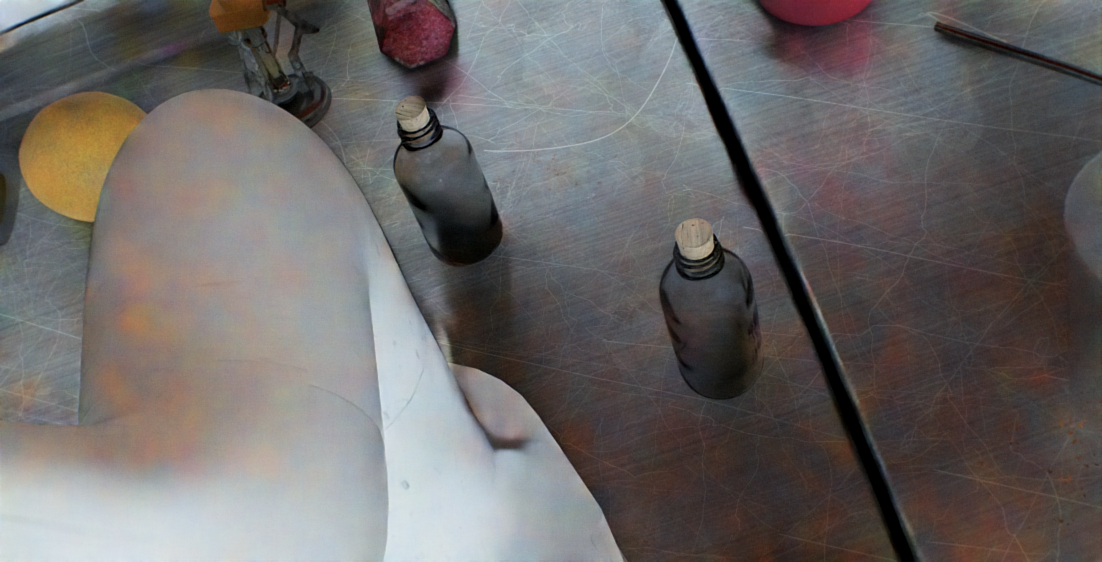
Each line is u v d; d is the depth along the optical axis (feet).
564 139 2.304
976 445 1.789
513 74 2.429
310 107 2.463
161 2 2.617
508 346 2.073
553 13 2.504
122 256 1.074
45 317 2.348
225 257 1.048
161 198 1.092
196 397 0.958
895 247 2.014
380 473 1.041
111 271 1.074
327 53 2.588
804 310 2.075
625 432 1.935
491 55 2.473
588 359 2.025
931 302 1.942
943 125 2.132
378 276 1.282
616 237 2.151
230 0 2.261
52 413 2.209
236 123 1.151
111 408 0.978
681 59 2.354
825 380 1.915
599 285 2.102
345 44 2.592
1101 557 1.648
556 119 2.336
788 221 2.090
